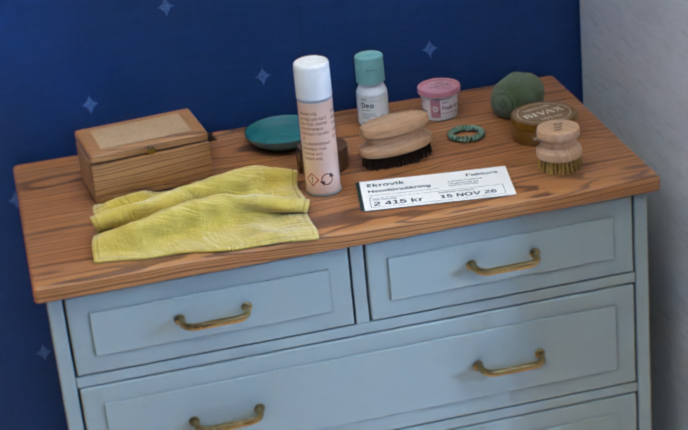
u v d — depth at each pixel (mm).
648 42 2469
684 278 2493
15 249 2690
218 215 2328
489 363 2435
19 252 2694
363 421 2428
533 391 2473
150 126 2493
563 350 2455
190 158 2463
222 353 2339
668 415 2661
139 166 2442
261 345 2348
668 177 2485
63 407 2813
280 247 2279
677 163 2441
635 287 2450
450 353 2415
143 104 2648
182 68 2640
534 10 2736
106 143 2448
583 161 2436
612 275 2434
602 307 2444
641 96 2535
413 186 2408
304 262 2313
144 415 2342
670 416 2653
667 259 2547
